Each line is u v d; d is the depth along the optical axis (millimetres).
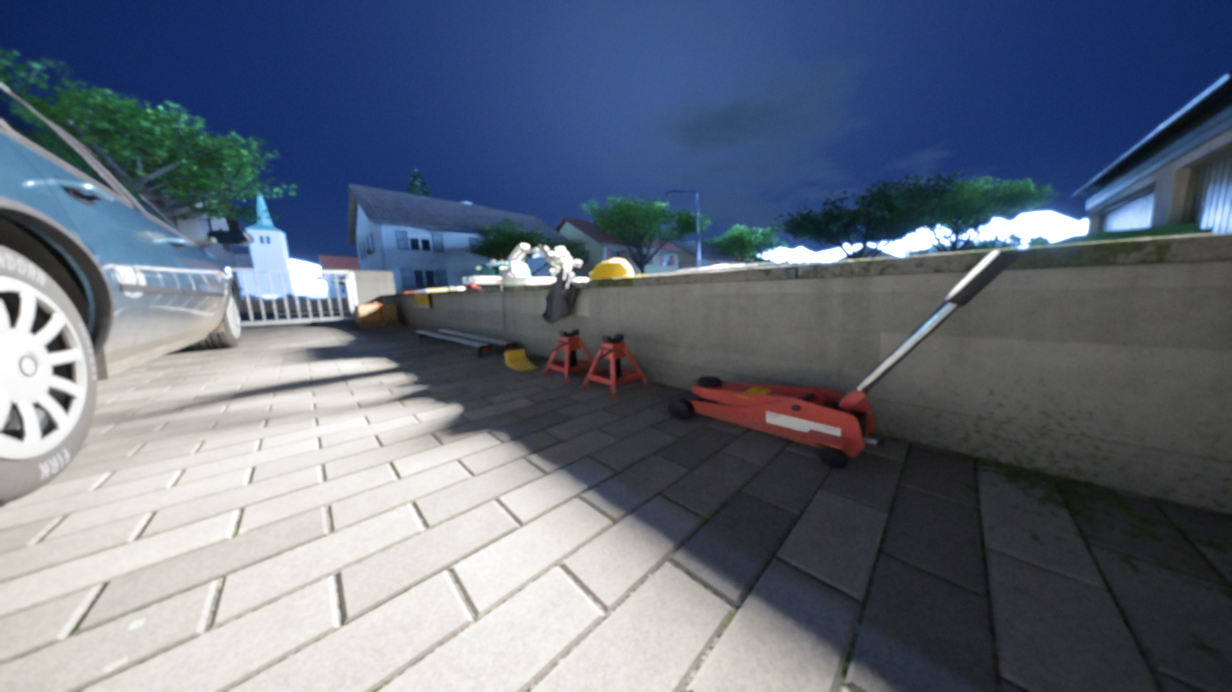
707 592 376
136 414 1026
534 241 17439
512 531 482
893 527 471
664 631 334
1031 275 585
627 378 1149
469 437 802
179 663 313
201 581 405
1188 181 3830
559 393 1146
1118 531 453
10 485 534
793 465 643
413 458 703
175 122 9687
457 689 288
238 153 10616
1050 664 297
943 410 690
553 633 334
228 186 11358
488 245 18972
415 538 469
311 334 3324
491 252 19114
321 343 2612
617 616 350
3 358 556
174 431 880
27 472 566
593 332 1497
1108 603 352
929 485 568
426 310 3458
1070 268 554
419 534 481
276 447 772
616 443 753
